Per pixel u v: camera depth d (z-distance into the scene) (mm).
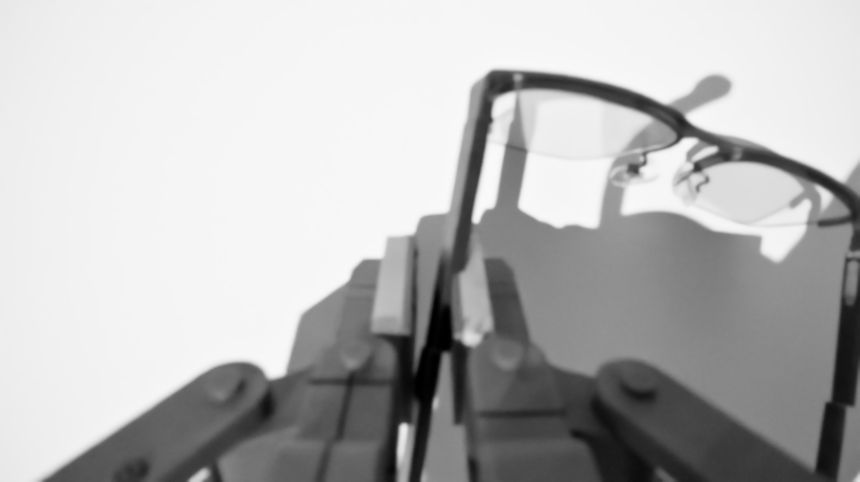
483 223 149
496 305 104
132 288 113
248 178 123
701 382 183
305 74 130
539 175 158
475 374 81
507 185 153
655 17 180
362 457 62
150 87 116
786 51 209
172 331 116
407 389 97
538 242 157
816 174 150
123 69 114
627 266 171
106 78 112
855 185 226
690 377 181
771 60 205
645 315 173
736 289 192
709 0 192
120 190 113
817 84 217
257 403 76
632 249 172
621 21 173
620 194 171
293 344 126
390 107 139
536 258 156
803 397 206
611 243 168
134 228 113
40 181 107
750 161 145
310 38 131
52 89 108
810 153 213
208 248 119
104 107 112
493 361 83
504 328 98
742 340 193
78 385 108
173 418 73
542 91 115
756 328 196
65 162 109
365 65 136
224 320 120
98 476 65
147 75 115
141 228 114
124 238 113
